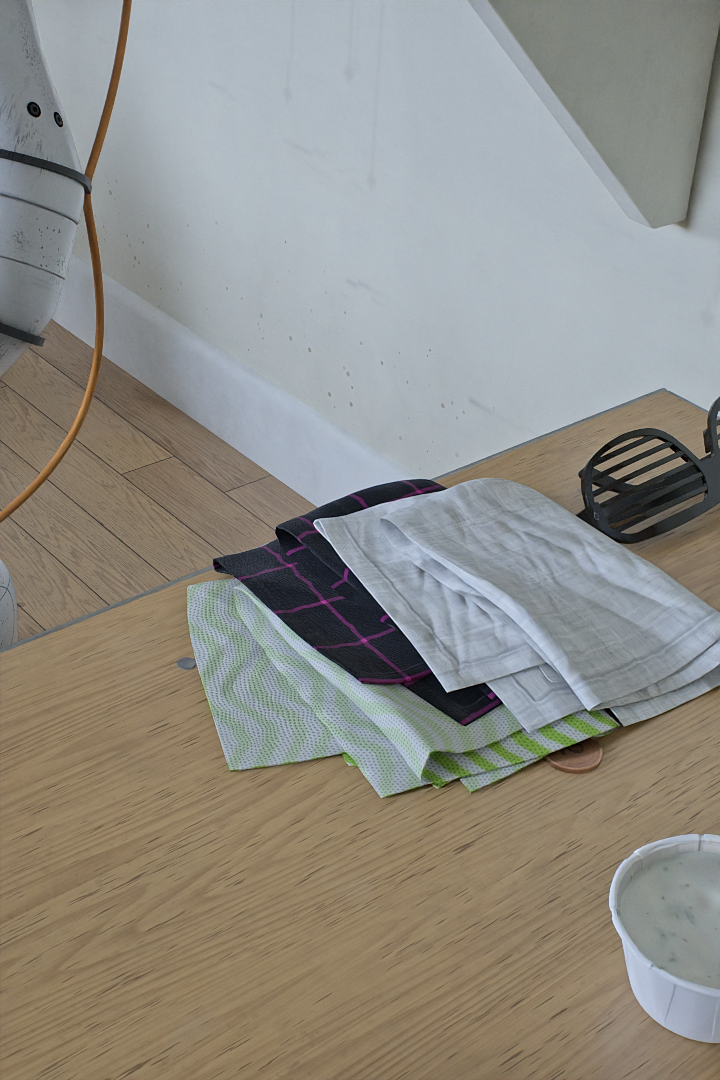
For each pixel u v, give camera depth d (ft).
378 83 5.782
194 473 7.046
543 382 5.613
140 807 1.965
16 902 1.825
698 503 2.549
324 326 6.509
